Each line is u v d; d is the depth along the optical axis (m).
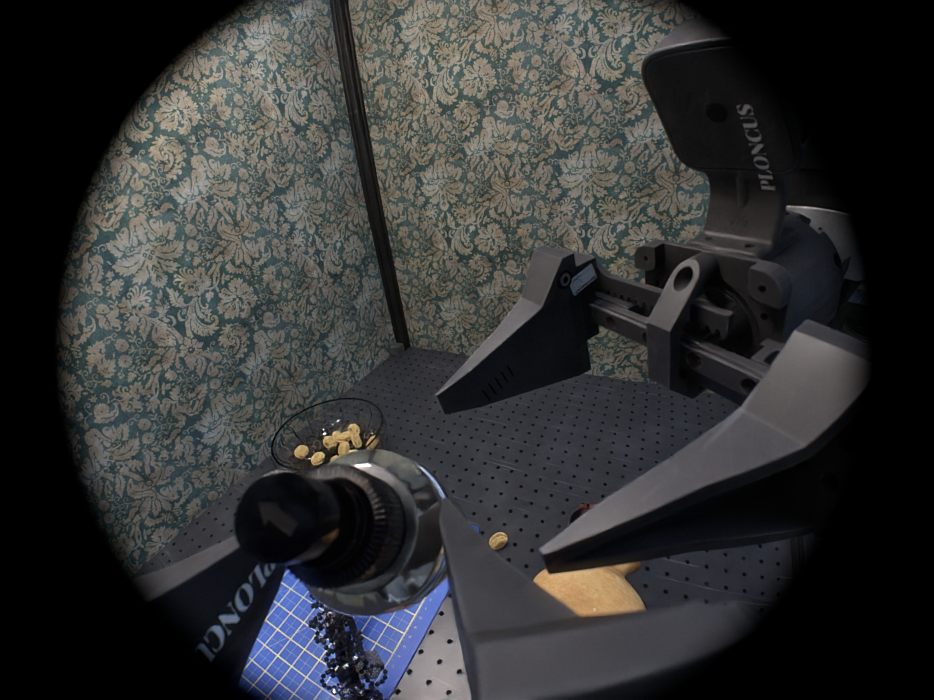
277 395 0.709
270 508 0.057
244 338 0.630
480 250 0.815
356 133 0.783
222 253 0.570
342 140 0.763
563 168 0.656
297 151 0.667
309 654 0.377
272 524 0.056
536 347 0.151
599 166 0.626
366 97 0.754
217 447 0.602
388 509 0.079
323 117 0.706
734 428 0.073
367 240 0.885
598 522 0.074
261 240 0.633
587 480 0.576
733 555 0.425
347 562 0.072
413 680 0.352
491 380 0.143
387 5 0.634
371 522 0.077
